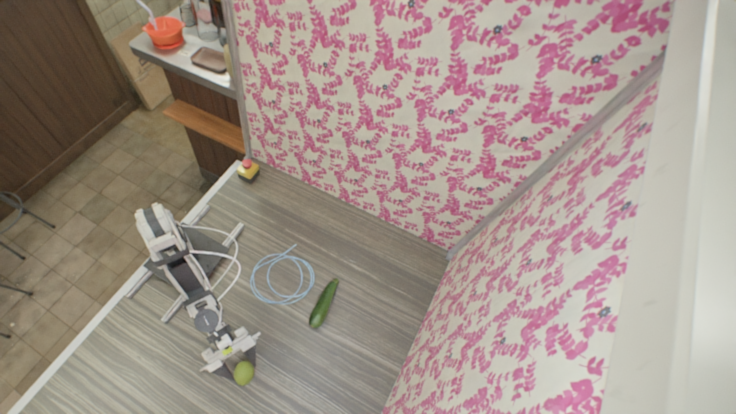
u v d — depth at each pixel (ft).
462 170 2.763
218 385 3.092
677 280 0.223
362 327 3.330
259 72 3.115
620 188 1.428
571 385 1.096
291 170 4.125
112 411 2.998
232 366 3.168
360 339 3.276
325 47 2.545
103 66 7.025
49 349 5.602
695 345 0.197
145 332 3.321
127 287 3.552
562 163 2.171
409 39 2.175
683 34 0.385
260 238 3.804
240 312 3.409
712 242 0.229
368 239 3.789
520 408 1.270
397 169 3.149
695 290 0.213
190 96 5.072
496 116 2.266
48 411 3.001
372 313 3.395
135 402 3.031
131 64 7.275
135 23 7.095
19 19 5.423
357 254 3.702
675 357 0.198
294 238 3.801
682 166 0.275
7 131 6.077
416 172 3.051
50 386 3.097
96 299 6.004
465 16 1.913
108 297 6.013
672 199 0.266
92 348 3.253
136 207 6.906
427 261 3.658
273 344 3.259
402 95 2.517
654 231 0.265
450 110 2.408
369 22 2.225
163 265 2.343
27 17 5.501
